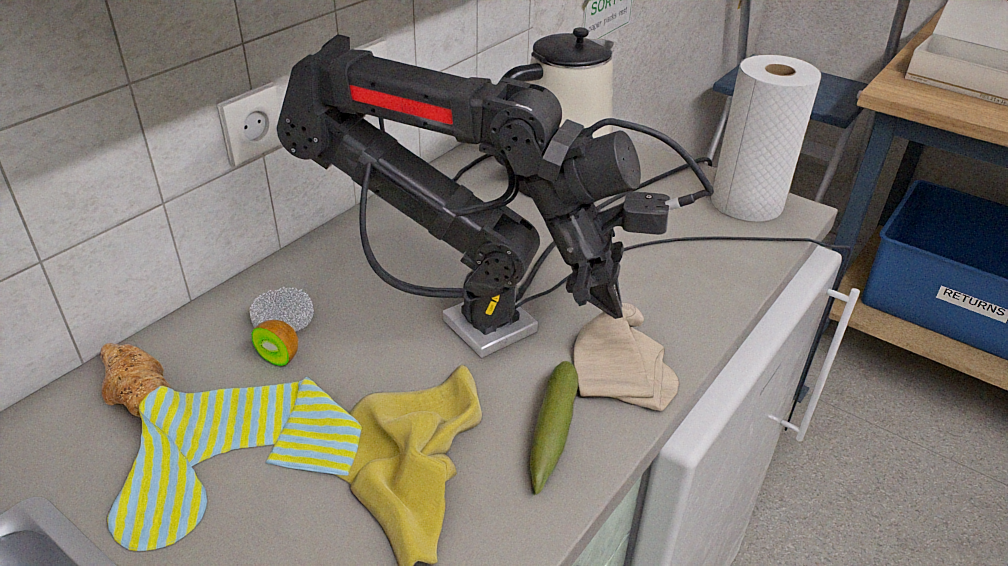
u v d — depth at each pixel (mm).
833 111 1961
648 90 1951
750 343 1065
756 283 1081
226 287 1054
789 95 1075
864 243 2581
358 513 776
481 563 735
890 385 2204
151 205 925
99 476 806
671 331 999
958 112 1565
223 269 1052
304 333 984
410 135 1260
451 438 826
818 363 2270
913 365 2270
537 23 1442
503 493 798
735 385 1001
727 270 1103
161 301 990
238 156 985
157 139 897
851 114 1950
